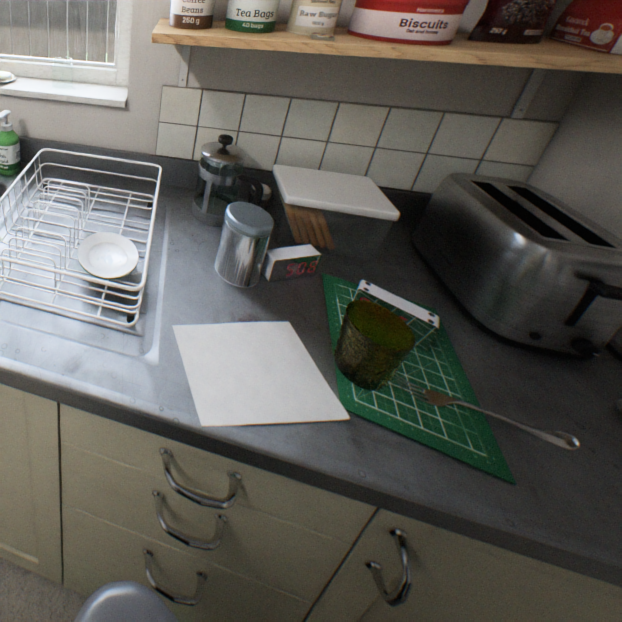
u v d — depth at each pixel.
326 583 0.564
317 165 0.891
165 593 0.633
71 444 0.617
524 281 0.562
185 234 0.833
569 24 0.622
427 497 0.422
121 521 0.666
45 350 0.578
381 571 0.517
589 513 0.412
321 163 0.888
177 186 1.012
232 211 0.685
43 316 0.641
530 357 0.578
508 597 0.478
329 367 0.559
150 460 0.569
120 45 1.024
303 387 0.531
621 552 0.384
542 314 0.559
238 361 0.564
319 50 0.610
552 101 0.727
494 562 0.461
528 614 0.480
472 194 0.668
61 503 0.720
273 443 0.468
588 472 0.446
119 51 1.031
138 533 0.668
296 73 0.836
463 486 0.432
